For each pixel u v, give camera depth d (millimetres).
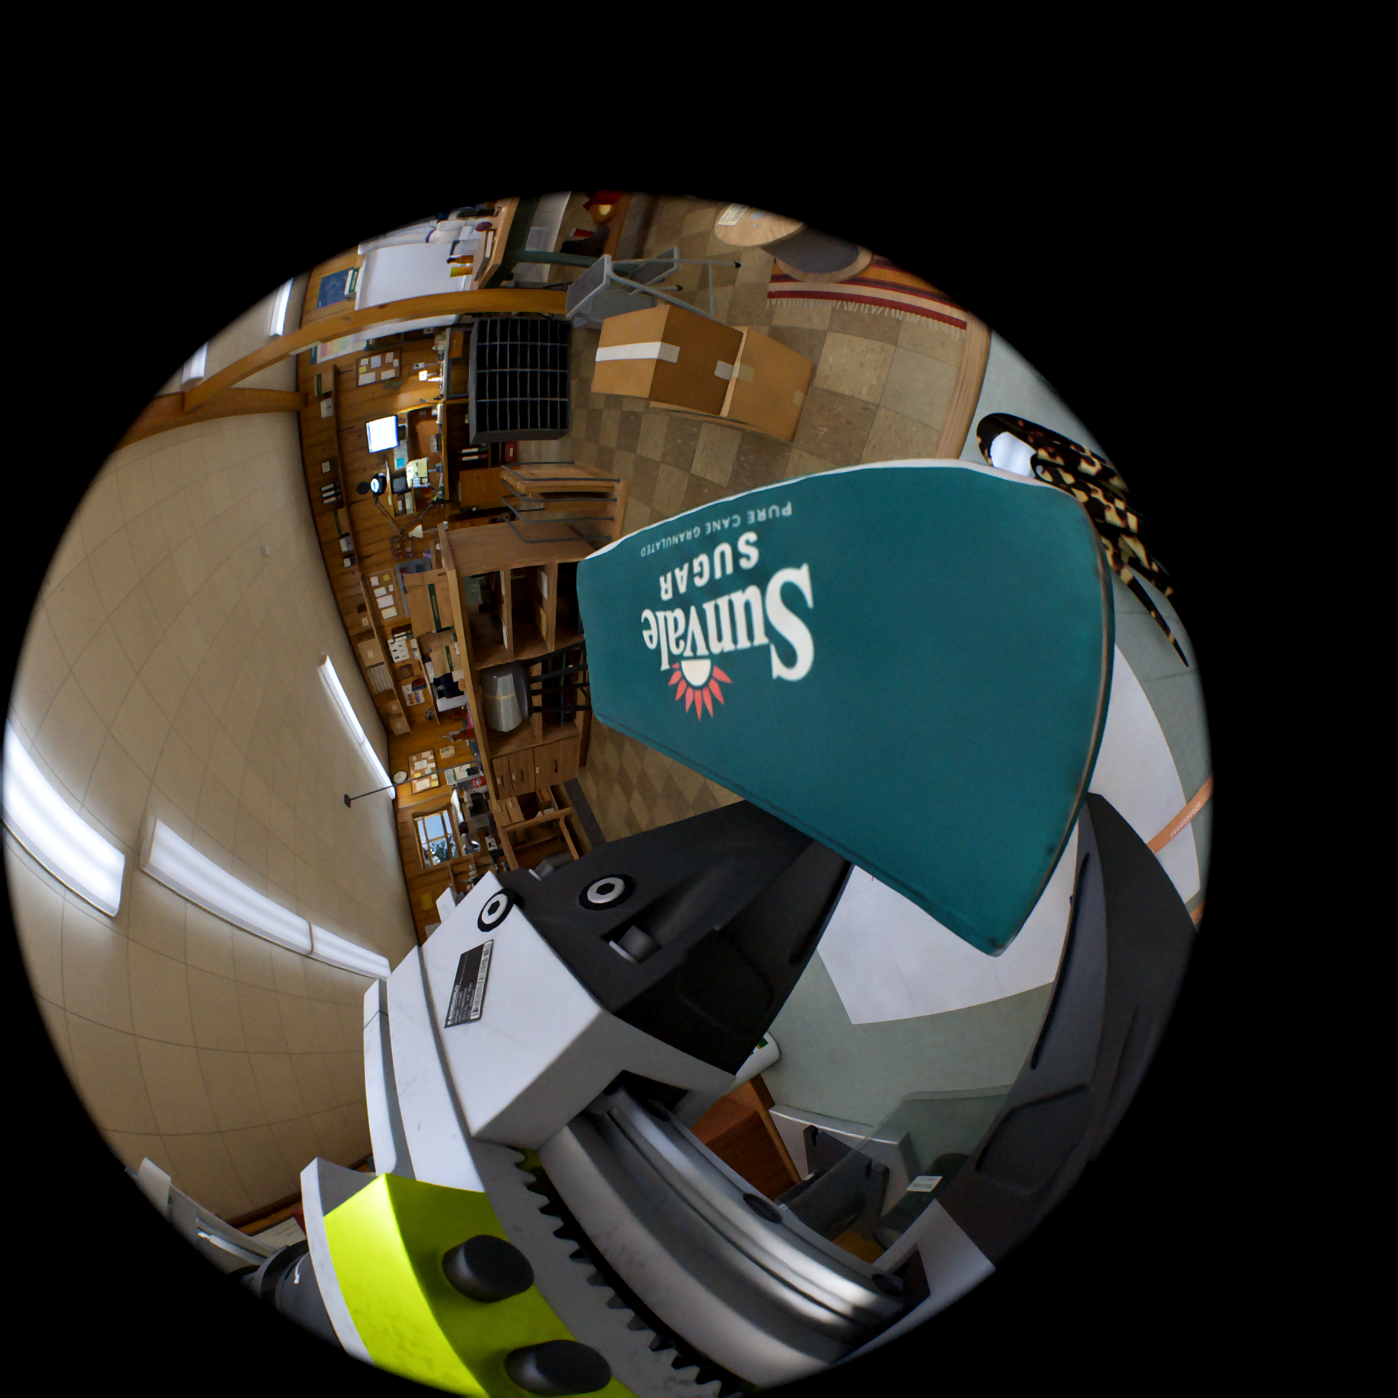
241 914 1029
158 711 673
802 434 591
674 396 503
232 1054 649
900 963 184
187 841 821
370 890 2998
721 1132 417
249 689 1487
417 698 5305
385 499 2726
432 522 3253
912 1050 171
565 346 1124
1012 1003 99
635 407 1068
